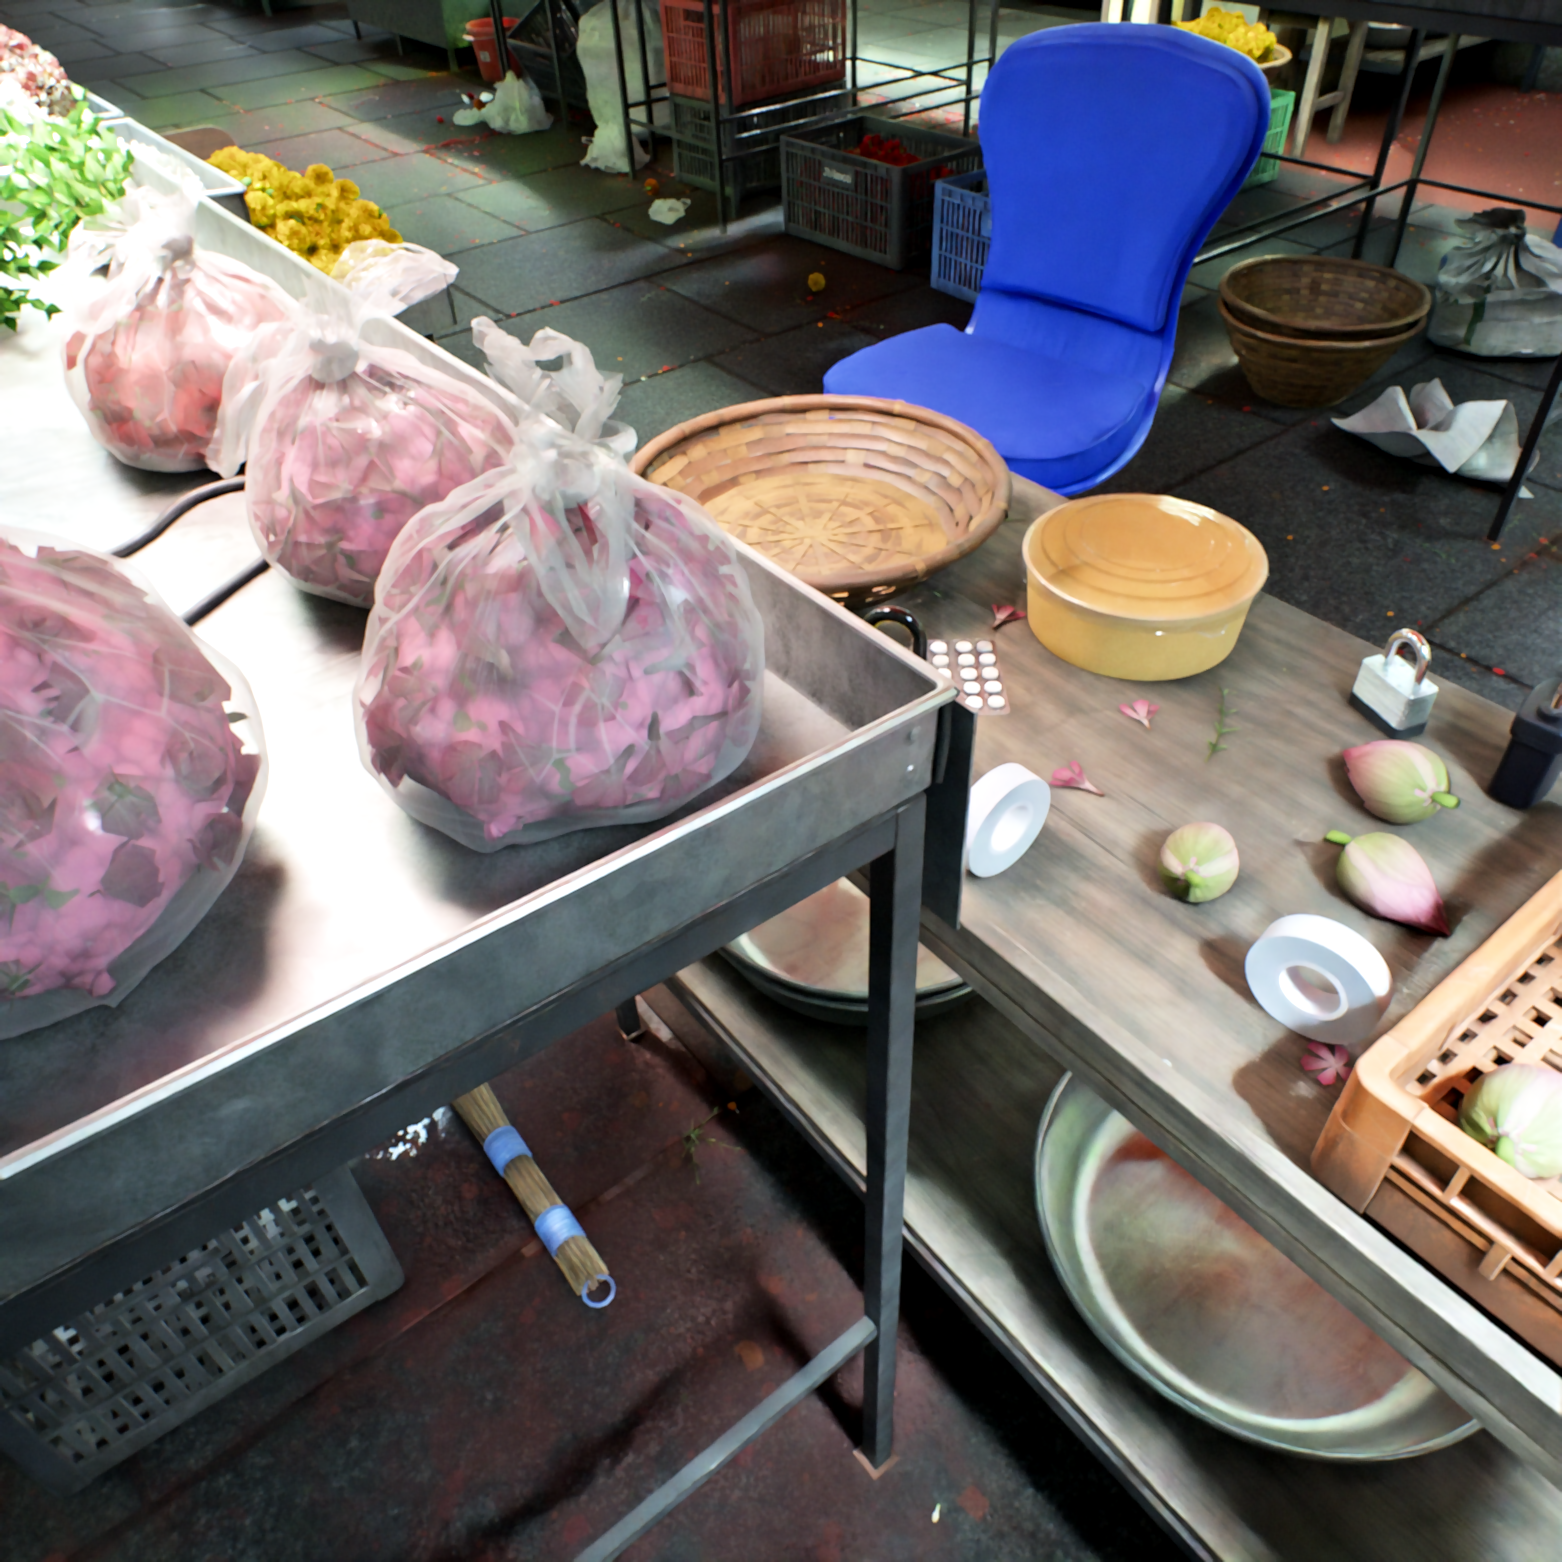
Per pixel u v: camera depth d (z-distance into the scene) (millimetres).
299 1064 408
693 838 477
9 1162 352
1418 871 708
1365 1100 543
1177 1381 937
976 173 3342
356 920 507
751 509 1122
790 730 606
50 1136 358
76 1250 388
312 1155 438
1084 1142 1082
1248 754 846
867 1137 782
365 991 402
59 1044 458
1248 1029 672
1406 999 684
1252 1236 1025
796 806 510
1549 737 749
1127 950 718
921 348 1790
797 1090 1153
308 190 1959
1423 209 3837
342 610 695
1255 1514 871
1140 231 1670
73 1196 377
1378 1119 542
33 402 926
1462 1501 872
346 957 491
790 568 1041
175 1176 399
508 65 5125
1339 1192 585
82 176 1159
